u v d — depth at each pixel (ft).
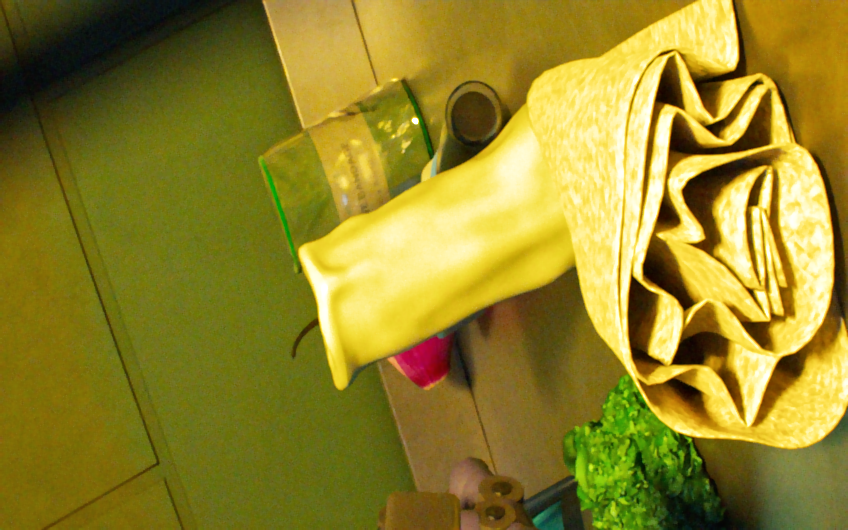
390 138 2.192
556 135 1.069
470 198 1.352
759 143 0.919
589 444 1.352
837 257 0.872
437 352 2.361
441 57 1.906
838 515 1.011
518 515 0.894
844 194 0.832
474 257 1.340
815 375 0.950
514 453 2.422
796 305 0.889
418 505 0.676
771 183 0.858
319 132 2.210
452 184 1.369
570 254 1.378
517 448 2.372
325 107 2.531
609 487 1.321
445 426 2.672
